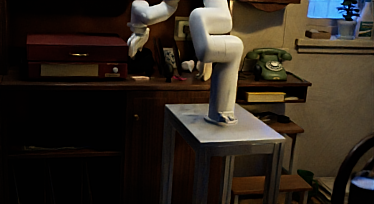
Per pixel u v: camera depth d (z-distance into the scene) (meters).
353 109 3.035
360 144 1.355
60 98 2.564
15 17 2.406
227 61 1.824
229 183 2.219
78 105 2.596
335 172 3.129
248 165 2.966
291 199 2.760
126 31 2.552
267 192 1.818
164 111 2.221
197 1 2.597
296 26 2.797
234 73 1.834
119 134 2.293
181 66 2.448
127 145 2.224
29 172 2.631
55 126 2.501
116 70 2.157
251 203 2.917
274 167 1.786
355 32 2.977
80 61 2.129
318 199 3.023
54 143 2.282
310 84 2.610
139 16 2.229
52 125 2.526
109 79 2.214
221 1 1.855
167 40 2.616
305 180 2.917
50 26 2.456
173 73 2.409
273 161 1.778
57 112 2.580
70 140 2.331
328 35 2.863
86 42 2.159
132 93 2.165
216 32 1.846
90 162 2.697
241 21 2.712
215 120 1.875
